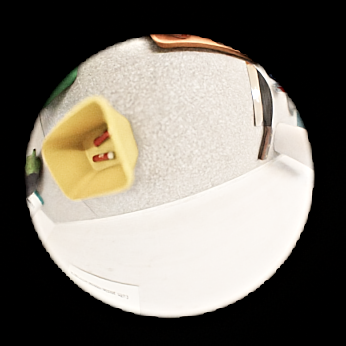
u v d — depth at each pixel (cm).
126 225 21.1
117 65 6.4
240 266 6.8
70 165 9.5
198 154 17.5
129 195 20.3
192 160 18.0
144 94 10.7
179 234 16.0
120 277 8.9
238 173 21.9
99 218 23.8
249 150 18.5
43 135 7.4
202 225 16.2
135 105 11.4
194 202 22.3
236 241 10.7
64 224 24.9
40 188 13.3
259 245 7.8
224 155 18.4
